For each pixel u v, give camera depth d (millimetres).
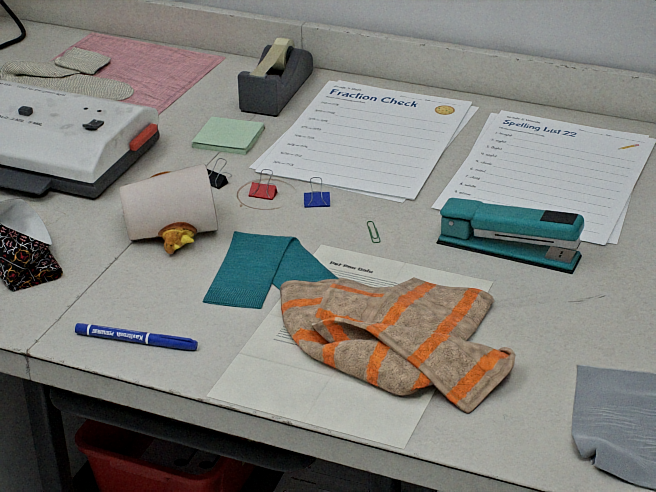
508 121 1769
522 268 1478
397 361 1283
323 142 1728
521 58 1790
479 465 1208
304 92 1859
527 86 1807
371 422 1260
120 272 1484
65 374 1355
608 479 1190
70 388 1364
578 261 1483
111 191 1636
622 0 1714
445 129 1753
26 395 1653
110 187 1644
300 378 1318
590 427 1249
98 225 1569
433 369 1278
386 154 1699
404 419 1263
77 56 1940
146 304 1431
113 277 1476
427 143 1722
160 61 1950
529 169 1659
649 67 1749
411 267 1482
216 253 1514
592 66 1766
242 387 1307
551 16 1765
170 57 1962
